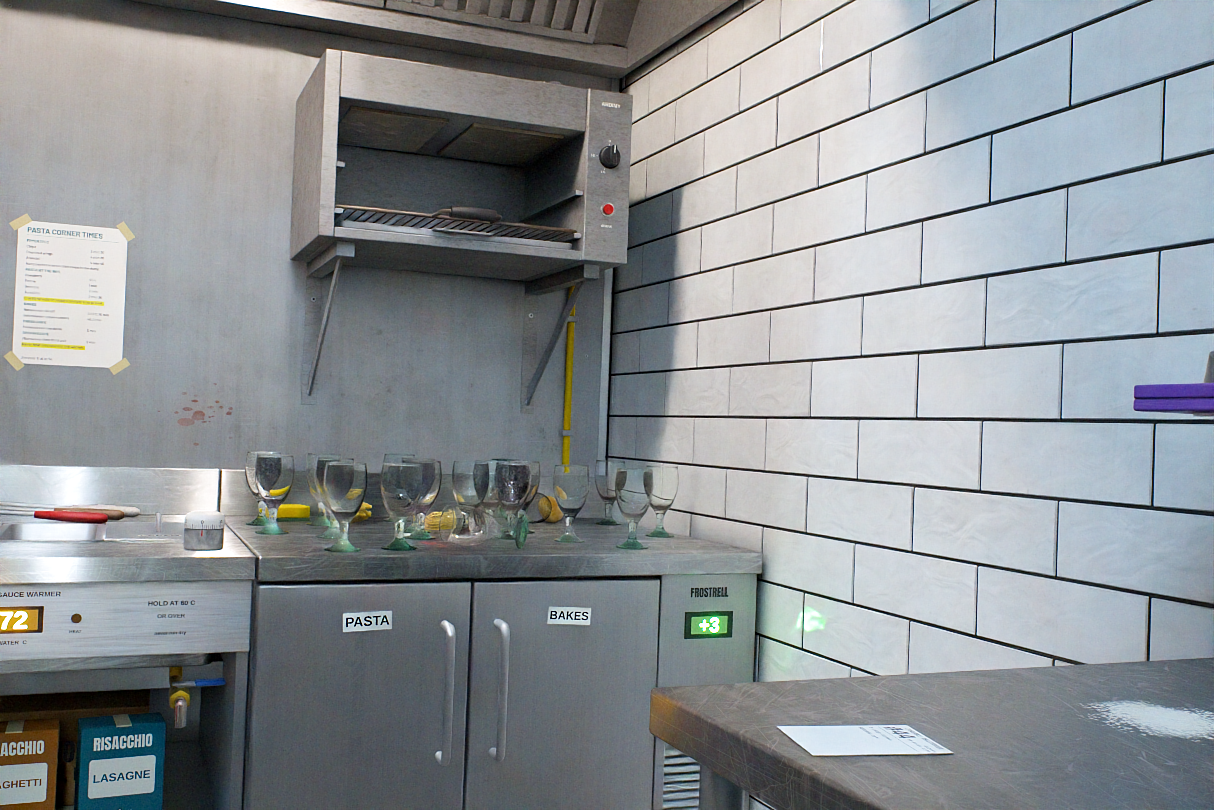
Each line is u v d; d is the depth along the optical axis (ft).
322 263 8.061
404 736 6.441
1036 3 5.303
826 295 6.784
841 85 6.734
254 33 8.625
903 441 6.063
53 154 8.111
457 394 9.200
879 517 6.226
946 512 5.728
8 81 8.006
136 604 5.947
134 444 8.303
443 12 8.787
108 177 8.244
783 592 7.086
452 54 9.194
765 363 7.412
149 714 6.598
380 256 8.241
